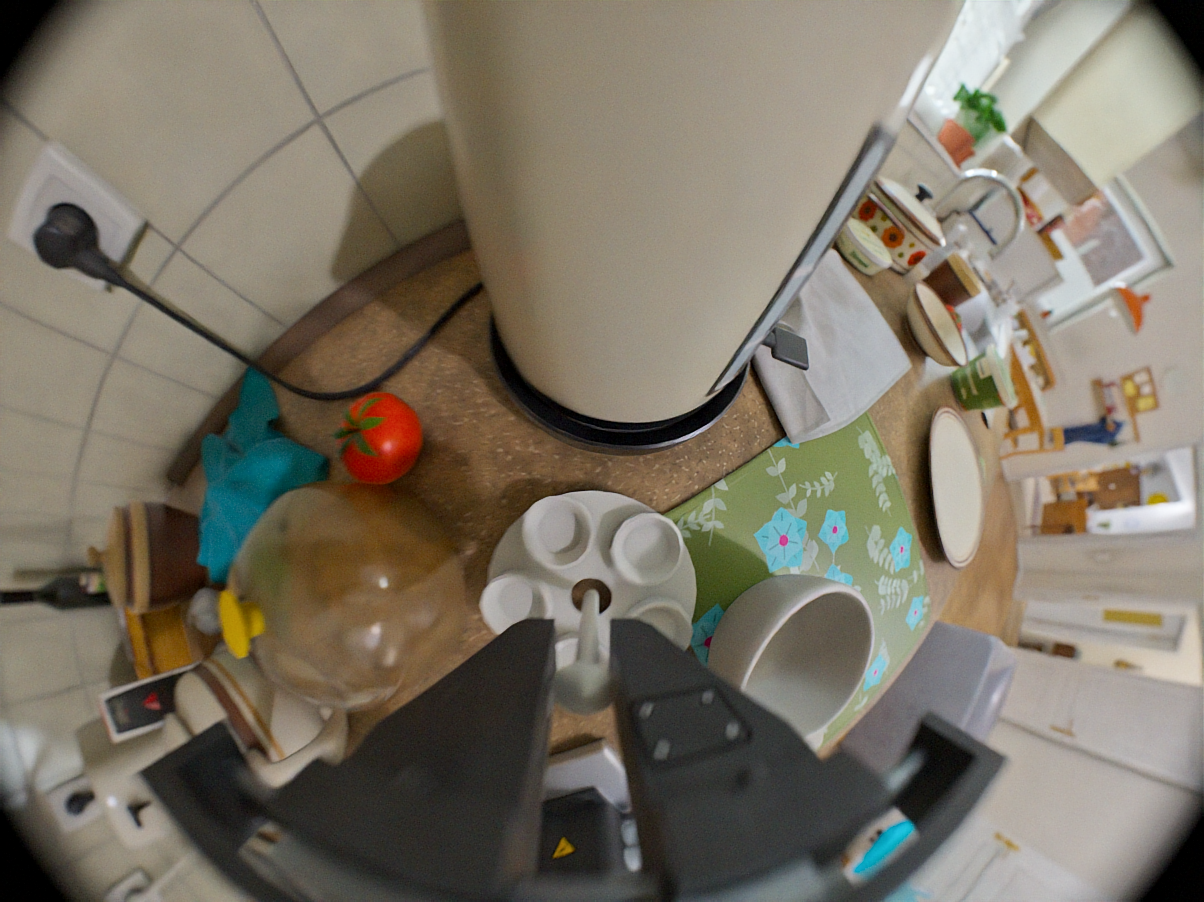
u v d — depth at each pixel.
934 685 0.354
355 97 0.052
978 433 0.196
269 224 0.079
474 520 0.150
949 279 0.182
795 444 0.168
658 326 0.068
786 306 0.071
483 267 0.073
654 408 0.117
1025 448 0.923
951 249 0.347
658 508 0.157
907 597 0.142
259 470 0.123
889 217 0.184
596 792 0.096
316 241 0.118
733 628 0.106
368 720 0.107
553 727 0.121
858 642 0.092
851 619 0.099
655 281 0.054
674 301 0.059
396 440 0.124
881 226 0.215
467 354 0.175
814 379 0.183
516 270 0.061
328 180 0.088
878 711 0.484
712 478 0.163
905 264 0.228
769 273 0.051
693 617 0.140
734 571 0.148
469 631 0.134
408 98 0.072
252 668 0.059
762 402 0.177
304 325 0.159
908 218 0.172
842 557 0.151
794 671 0.115
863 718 0.517
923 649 0.482
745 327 0.072
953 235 0.324
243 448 0.138
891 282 0.241
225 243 0.060
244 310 0.108
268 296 0.119
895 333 0.213
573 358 0.090
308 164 0.069
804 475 0.163
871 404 0.182
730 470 0.165
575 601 0.143
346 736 0.090
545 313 0.073
